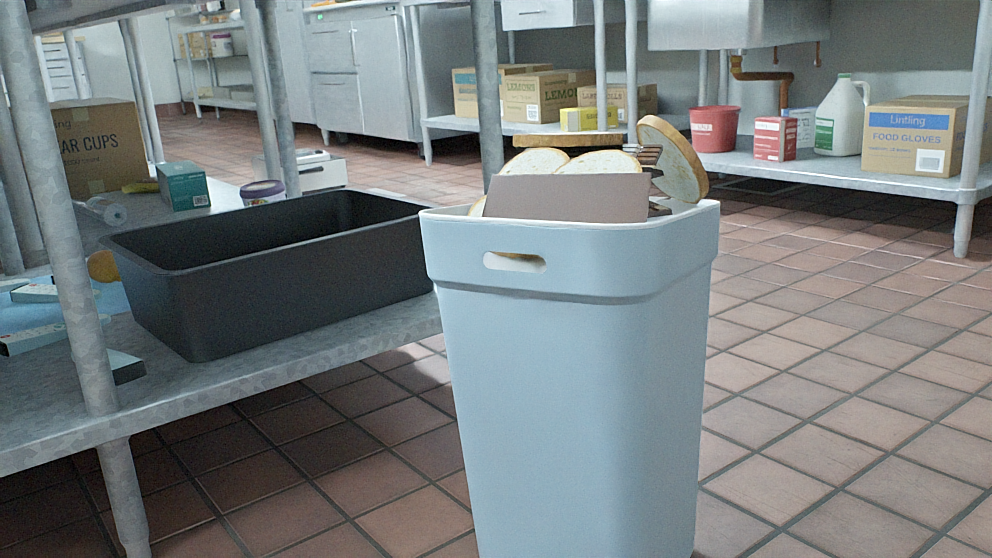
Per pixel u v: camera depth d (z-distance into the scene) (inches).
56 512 51.86
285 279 50.80
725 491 49.24
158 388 45.70
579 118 136.70
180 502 52.02
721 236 105.45
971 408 57.15
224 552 46.58
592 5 129.22
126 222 88.89
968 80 110.84
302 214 65.68
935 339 69.05
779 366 65.93
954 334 70.00
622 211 28.92
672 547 38.53
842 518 45.90
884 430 54.98
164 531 49.01
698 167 35.72
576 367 29.91
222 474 55.06
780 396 60.82
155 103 345.14
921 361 65.04
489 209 30.31
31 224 77.43
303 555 45.83
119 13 98.22
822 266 90.34
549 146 33.51
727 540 44.65
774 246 99.31
